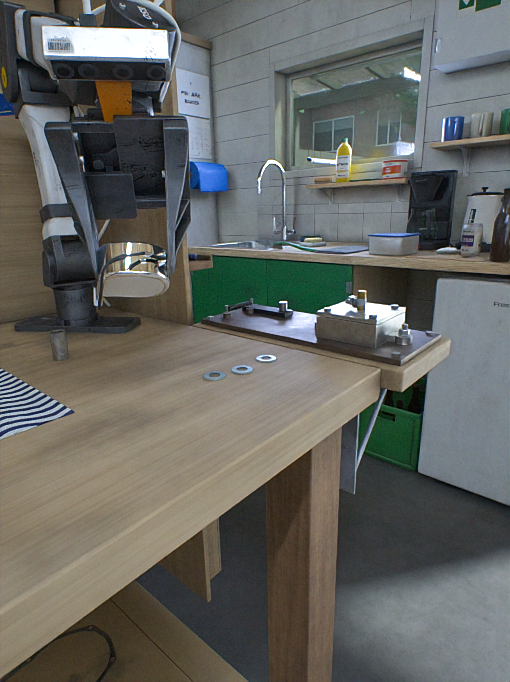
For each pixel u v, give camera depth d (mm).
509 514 1576
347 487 593
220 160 2810
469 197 1733
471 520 1552
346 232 2341
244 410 416
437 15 1836
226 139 2737
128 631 936
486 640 1125
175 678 839
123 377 507
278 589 591
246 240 2827
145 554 278
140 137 366
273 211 2624
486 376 1501
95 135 377
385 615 1201
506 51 1610
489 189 1862
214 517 325
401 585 1294
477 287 1453
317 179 2287
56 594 234
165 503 287
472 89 1817
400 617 1194
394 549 1430
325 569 578
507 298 1402
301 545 540
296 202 2509
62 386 486
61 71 319
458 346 1539
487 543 1445
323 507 541
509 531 1495
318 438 426
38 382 499
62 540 256
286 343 618
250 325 688
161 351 598
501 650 1098
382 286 1973
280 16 2302
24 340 668
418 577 1320
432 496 1685
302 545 539
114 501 290
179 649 895
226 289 2224
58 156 350
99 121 358
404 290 2175
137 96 421
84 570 245
